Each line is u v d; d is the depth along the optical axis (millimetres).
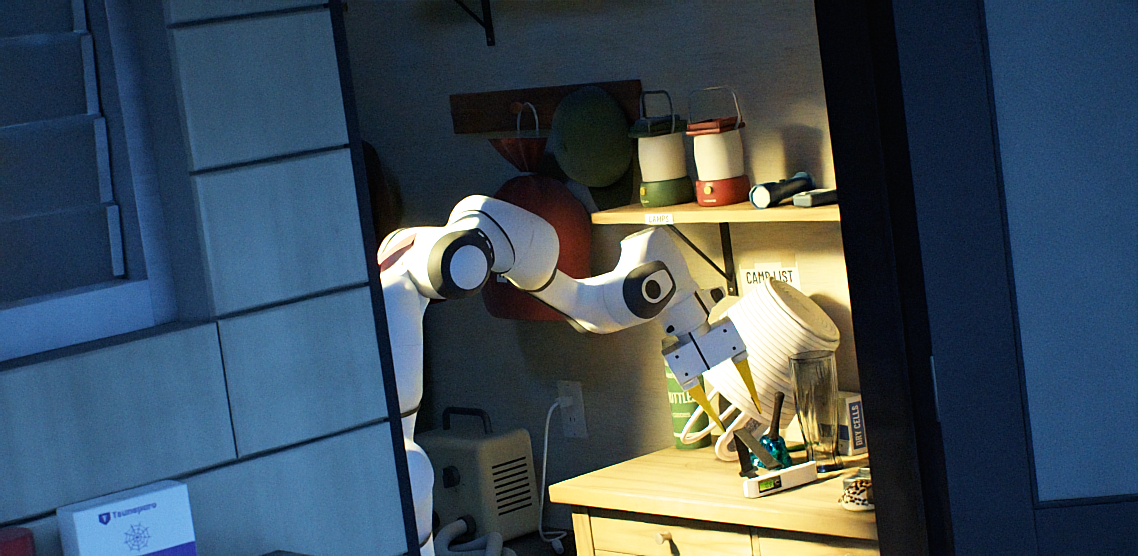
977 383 3182
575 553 4725
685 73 4445
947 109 3137
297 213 2519
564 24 4670
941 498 3264
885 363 3296
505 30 4805
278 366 2504
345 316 2561
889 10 3176
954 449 3201
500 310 4735
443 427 4979
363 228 2594
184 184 2455
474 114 4869
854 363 4260
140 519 2268
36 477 2317
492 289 4736
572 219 4624
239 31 2469
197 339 2437
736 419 4186
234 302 2467
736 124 4172
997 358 3172
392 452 2603
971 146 3138
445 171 5032
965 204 3150
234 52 2466
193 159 2437
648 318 3894
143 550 2270
